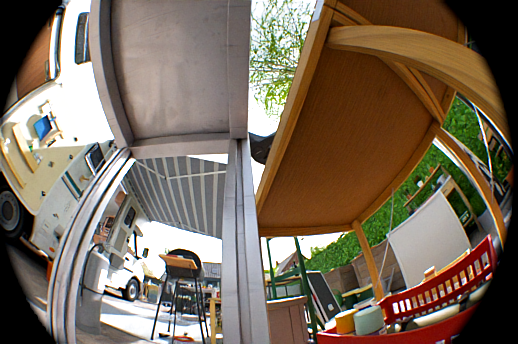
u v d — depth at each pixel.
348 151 0.361
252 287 0.113
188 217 3.532
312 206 0.526
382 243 1.584
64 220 0.920
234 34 0.165
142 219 3.579
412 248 0.836
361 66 0.208
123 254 2.265
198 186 2.723
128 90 0.220
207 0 0.132
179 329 1.113
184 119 0.292
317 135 0.324
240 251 0.145
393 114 0.279
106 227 2.135
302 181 0.427
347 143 0.343
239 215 0.178
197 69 0.225
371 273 0.461
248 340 0.079
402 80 0.210
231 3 0.126
